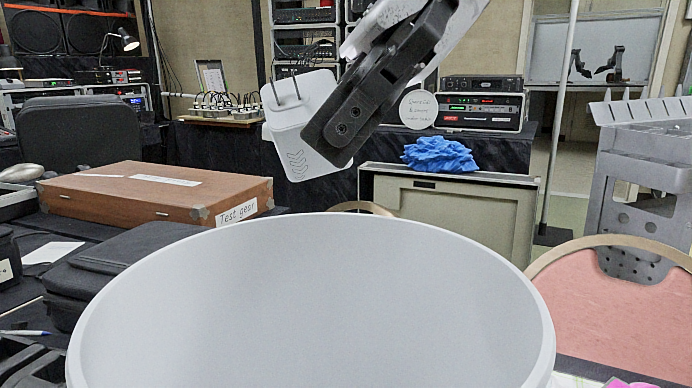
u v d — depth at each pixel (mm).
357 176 2948
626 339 811
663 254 786
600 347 834
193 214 1233
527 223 2410
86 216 1439
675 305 770
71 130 2247
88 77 3294
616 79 5268
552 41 6243
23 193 1482
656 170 1209
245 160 3408
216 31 5170
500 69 4001
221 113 3345
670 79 3522
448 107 2754
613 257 1426
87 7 4324
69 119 2226
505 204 2472
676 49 3458
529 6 3766
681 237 1223
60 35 4151
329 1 2922
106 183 1475
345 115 241
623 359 815
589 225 1492
